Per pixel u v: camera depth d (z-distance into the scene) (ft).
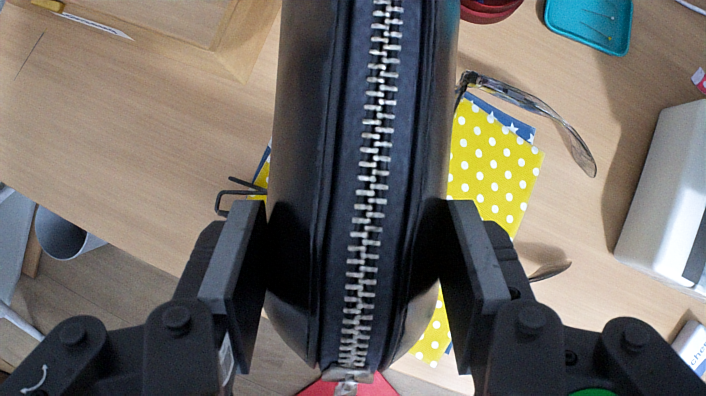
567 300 1.231
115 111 1.224
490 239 0.342
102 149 1.226
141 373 0.237
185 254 1.231
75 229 3.597
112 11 0.870
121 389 0.238
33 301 3.713
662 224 1.013
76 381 0.212
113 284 3.707
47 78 1.222
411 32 0.292
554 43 1.218
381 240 0.300
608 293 1.231
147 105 1.224
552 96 1.221
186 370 0.222
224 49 0.952
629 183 1.225
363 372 0.335
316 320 0.316
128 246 1.231
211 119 1.224
